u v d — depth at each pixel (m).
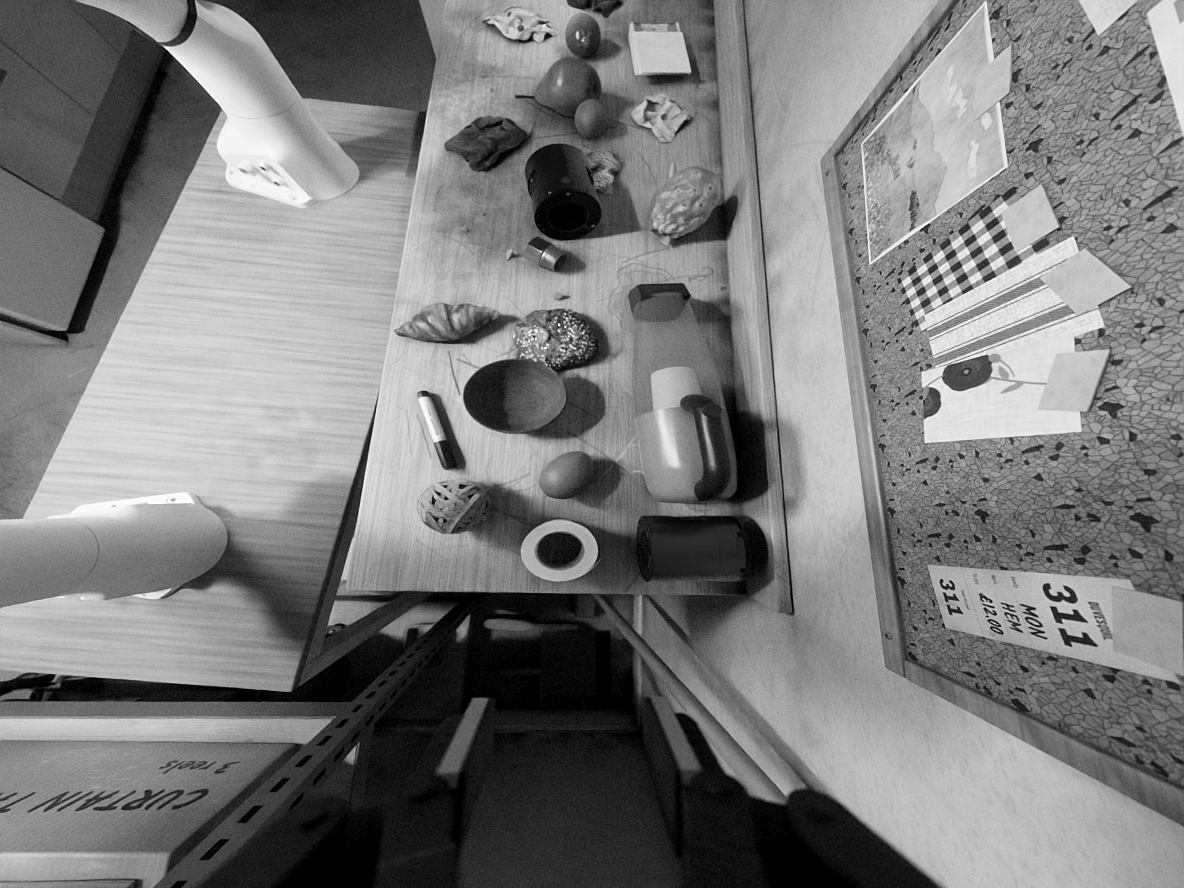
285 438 0.589
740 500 0.485
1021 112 0.200
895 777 0.267
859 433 0.295
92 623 0.521
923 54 0.260
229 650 0.521
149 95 1.635
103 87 1.435
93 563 0.409
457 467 0.479
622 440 0.497
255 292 0.643
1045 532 0.182
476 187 0.577
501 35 0.649
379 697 0.587
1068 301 0.176
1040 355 0.185
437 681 1.090
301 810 0.075
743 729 0.489
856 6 0.343
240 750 0.506
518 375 0.485
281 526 0.560
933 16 0.248
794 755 0.381
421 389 0.500
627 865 0.682
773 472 0.424
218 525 0.548
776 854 0.074
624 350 0.526
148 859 0.359
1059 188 0.182
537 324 0.490
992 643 0.202
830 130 0.371
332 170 0.659
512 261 0.550
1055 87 0.186
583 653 1.210
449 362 0.511
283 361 0.617
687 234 0.574
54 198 1.323
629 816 0.789
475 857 0.691
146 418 0.587
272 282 0.648
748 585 0.455
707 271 0.561
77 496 0.557
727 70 0.604
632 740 1.039
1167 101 0.150
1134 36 0.160
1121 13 0.163
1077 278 0.173
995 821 0.205
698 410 0.360
